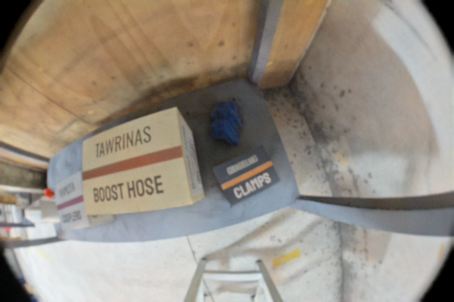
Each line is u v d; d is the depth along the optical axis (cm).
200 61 51.2
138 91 54.4
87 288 44.6
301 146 75.0
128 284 52.8
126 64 38.8
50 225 56.4
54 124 40.3
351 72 36.6
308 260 58.5
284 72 70.9
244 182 38.4
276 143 50.5
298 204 43.6
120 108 59.1
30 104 20.2
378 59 22.7
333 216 25.7
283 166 48.4
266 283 39.2
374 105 31.7
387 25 12.1
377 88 28.0
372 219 14.3
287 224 64.8
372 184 38.5
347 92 42.5
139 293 51.5
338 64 41.0
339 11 25.7
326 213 28.4
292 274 56.7
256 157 40.1
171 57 44.6
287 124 78.3
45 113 31.0
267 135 51.3
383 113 28.7
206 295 54.1
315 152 74.1
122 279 53.4
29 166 45.3
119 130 32.9
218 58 52.3
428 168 12.4
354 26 24.4
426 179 13.0
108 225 42.2
